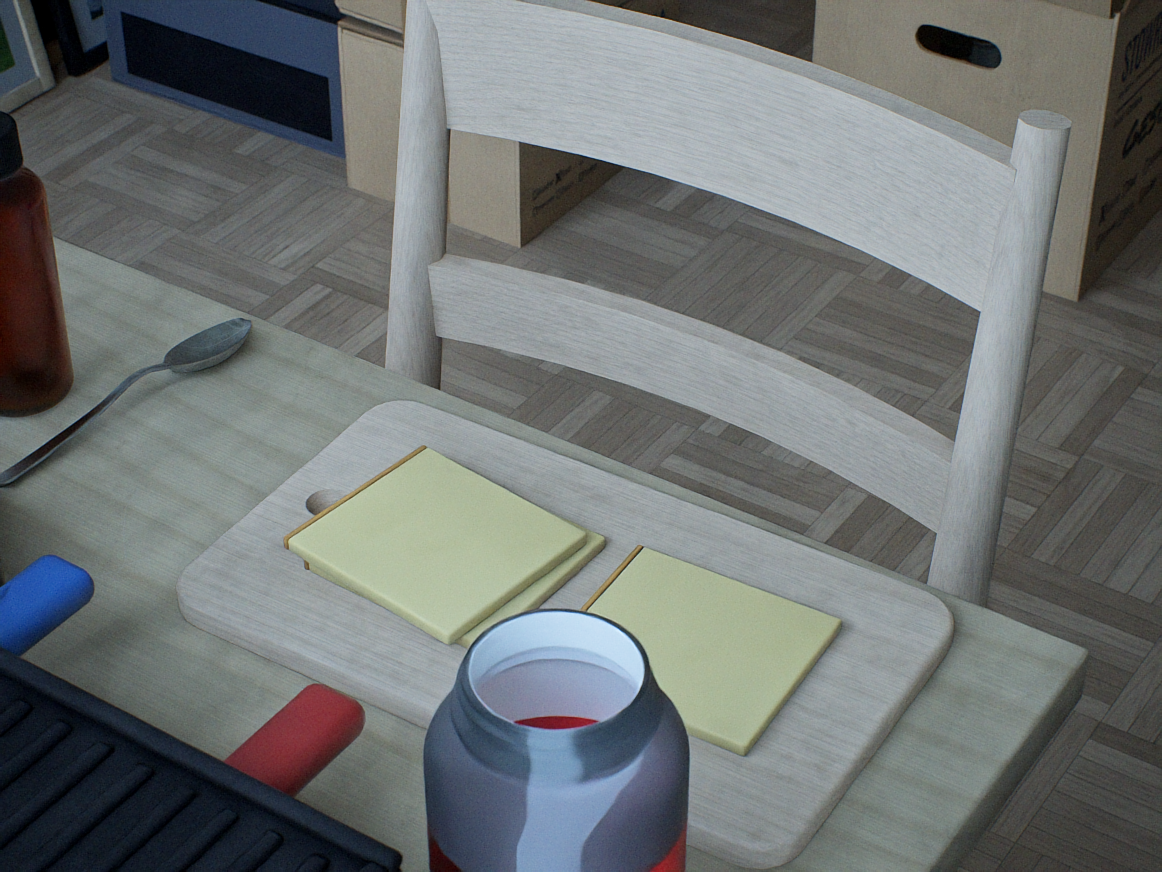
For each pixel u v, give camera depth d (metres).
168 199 2.574
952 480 1.131
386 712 0.840
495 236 2.505
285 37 2.593
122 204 2.565
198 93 2.714
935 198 1.094
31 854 0.656
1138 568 2.073
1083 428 2.239
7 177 0.921
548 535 0.882
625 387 2.292
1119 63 2.270
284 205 2.564
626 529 0.904
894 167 1.104
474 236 2.513
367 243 2.501
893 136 1.096
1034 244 1.061
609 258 2.478
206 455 0.961
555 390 2.288
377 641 0.852
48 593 0.815
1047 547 2.096
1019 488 2.165
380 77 2.482
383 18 2.443
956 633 0.874
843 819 0.798
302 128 2.649
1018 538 2.107
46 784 0.675
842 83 1.112
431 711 0.825
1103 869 1.788
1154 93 2.400
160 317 1.042
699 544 0.897
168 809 0.667
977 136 1.072
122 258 2.478
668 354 1.234
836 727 0.817
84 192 2.586
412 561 0.870
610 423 2.245
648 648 0.840
